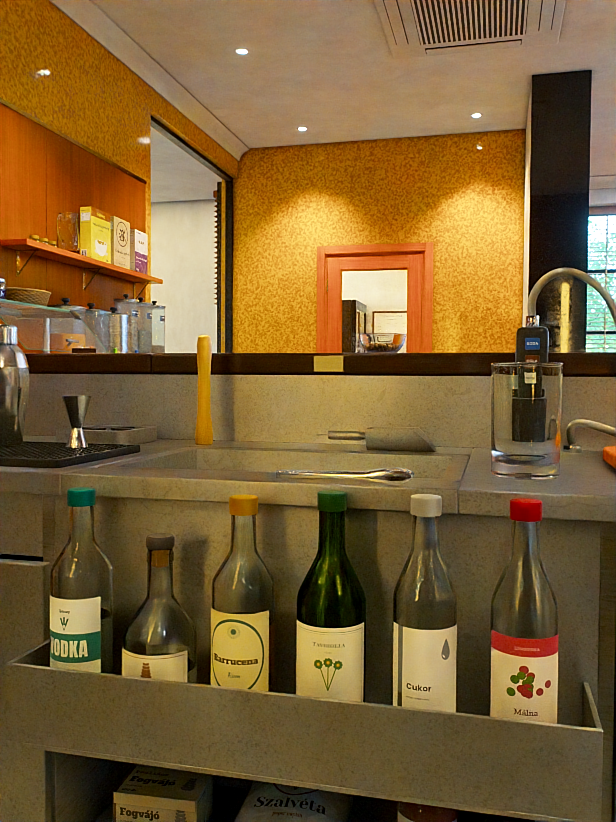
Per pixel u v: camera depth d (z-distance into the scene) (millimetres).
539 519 810
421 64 4667
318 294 6266
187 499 961
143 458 1202
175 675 897
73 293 3934
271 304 6384
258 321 6417
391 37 4240
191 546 984
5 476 1025
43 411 1649
